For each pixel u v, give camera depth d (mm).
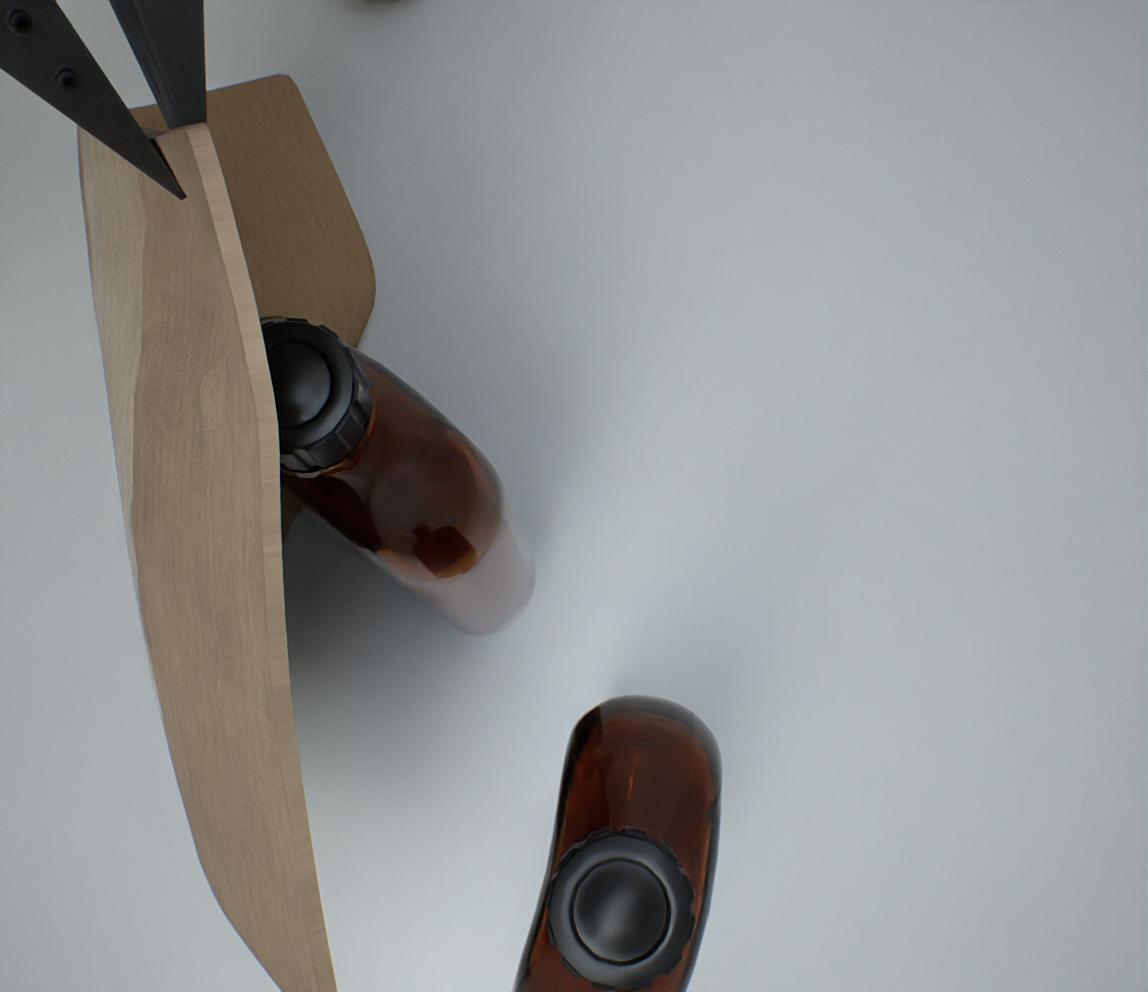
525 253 517
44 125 534
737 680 480
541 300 512
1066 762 471
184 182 277
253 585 268
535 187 522
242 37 540
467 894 467
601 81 532
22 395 510
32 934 467
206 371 285
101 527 498
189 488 300
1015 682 477
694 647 483
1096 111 524
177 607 317
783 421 500
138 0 258
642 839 265
